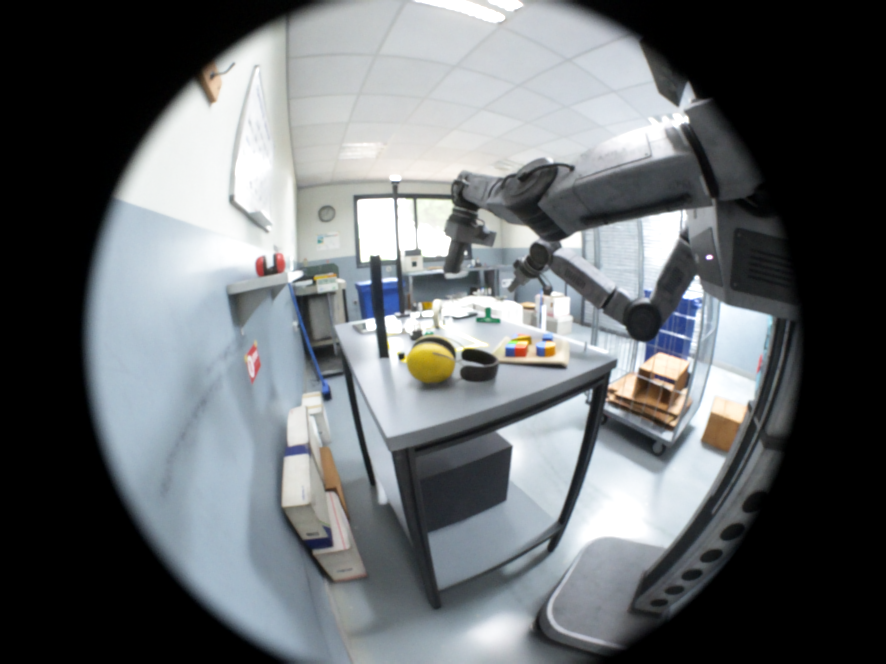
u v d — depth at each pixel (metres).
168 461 0.214
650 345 1.886
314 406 1.787
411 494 0.482
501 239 6.147
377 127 2.419
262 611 0.228
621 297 0.571
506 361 0.672
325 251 4.683
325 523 0.772
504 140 2.955
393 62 1.244
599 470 1.349
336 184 4.430
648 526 0.846
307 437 1.022
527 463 1.530
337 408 2.275
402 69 1.358
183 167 0.276
